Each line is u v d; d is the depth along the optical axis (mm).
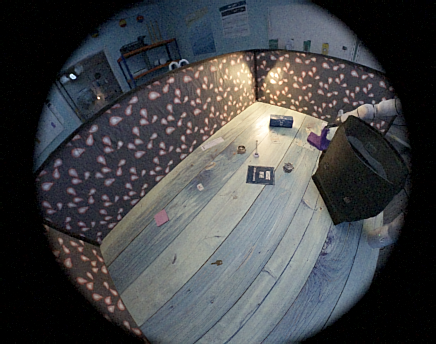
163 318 338
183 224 629
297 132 927
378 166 269
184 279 456
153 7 1254
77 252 377
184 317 344
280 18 799
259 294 381
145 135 632
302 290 351
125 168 610
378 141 277
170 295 410
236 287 415
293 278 393
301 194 621
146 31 1487
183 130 818
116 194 612
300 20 710
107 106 408
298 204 592
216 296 399
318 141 816
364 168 294
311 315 273
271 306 340
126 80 1739
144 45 1516
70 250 343
